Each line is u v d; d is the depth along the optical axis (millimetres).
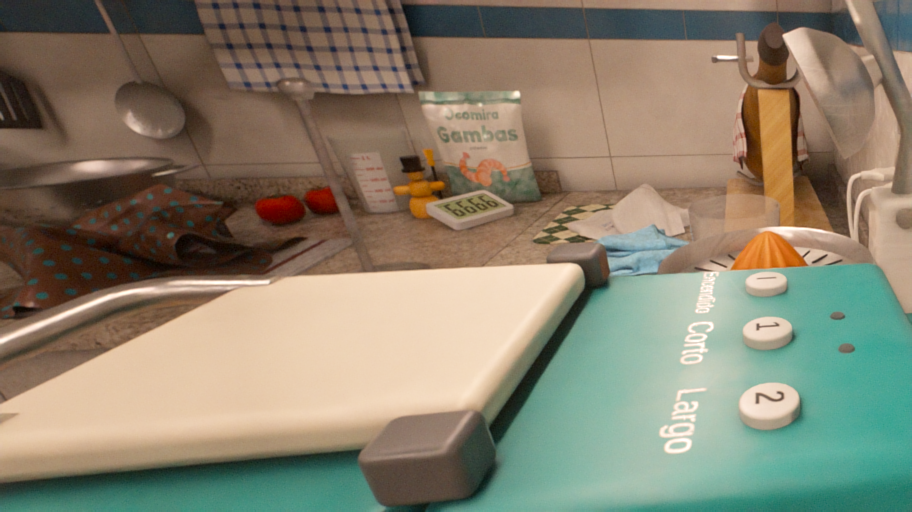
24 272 738
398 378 143
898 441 145
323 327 167
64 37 1040
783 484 135
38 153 1106
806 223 1003
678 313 210
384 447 118
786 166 846
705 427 150
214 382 141
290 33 1040
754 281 228
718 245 481
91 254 755
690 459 139
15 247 737
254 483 130
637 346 188
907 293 434
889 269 422
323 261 897
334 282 196
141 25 1051
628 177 1315
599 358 181
